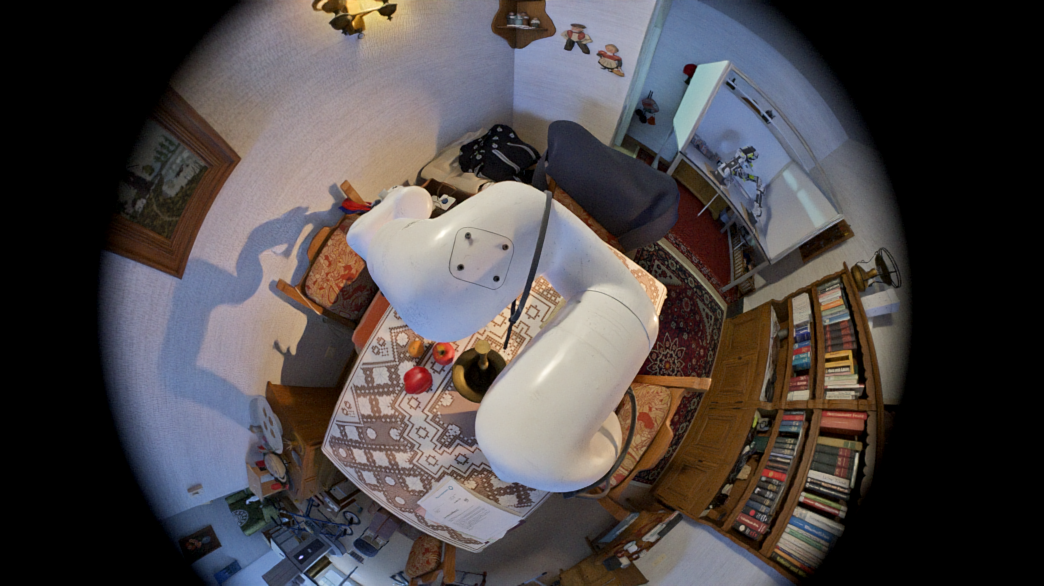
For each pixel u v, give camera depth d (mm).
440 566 356
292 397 719
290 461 465
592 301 163
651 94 1083
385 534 520
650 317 153
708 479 585
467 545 490
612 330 145
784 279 622
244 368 388
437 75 555
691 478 773
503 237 145
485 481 596
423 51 338
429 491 575
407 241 145
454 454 620
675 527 556
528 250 155
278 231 459
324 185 575
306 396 861
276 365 659
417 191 325
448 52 426
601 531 1023
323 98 227
